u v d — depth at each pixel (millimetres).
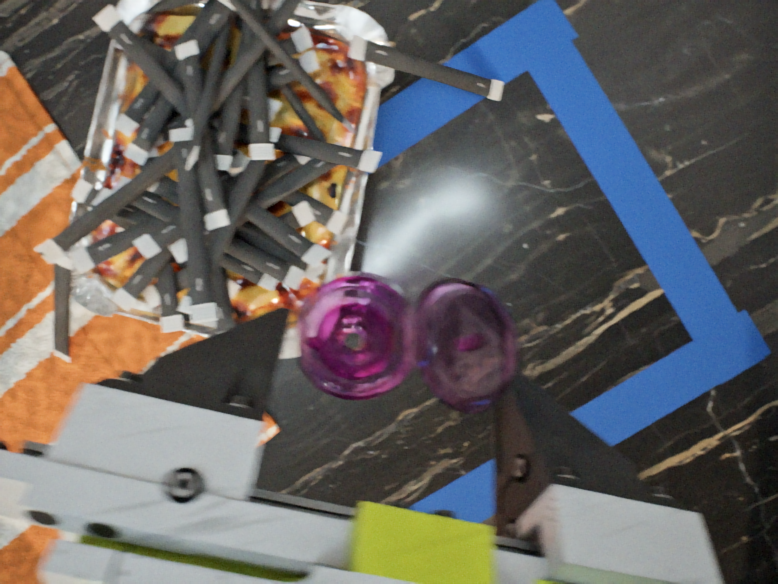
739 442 392
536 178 393
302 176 340
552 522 149
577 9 387
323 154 338
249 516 126
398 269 403
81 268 321
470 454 405
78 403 134
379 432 408
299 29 365
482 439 404
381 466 409
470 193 397
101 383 142
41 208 414
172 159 328
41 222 415
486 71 392
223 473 132
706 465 394
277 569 129
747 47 380
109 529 119
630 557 144
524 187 394
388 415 407
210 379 156
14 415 422
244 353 172
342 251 359
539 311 397
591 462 170
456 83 371
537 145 392
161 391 146
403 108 397
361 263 404
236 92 336
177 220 324
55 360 418
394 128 398
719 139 384
